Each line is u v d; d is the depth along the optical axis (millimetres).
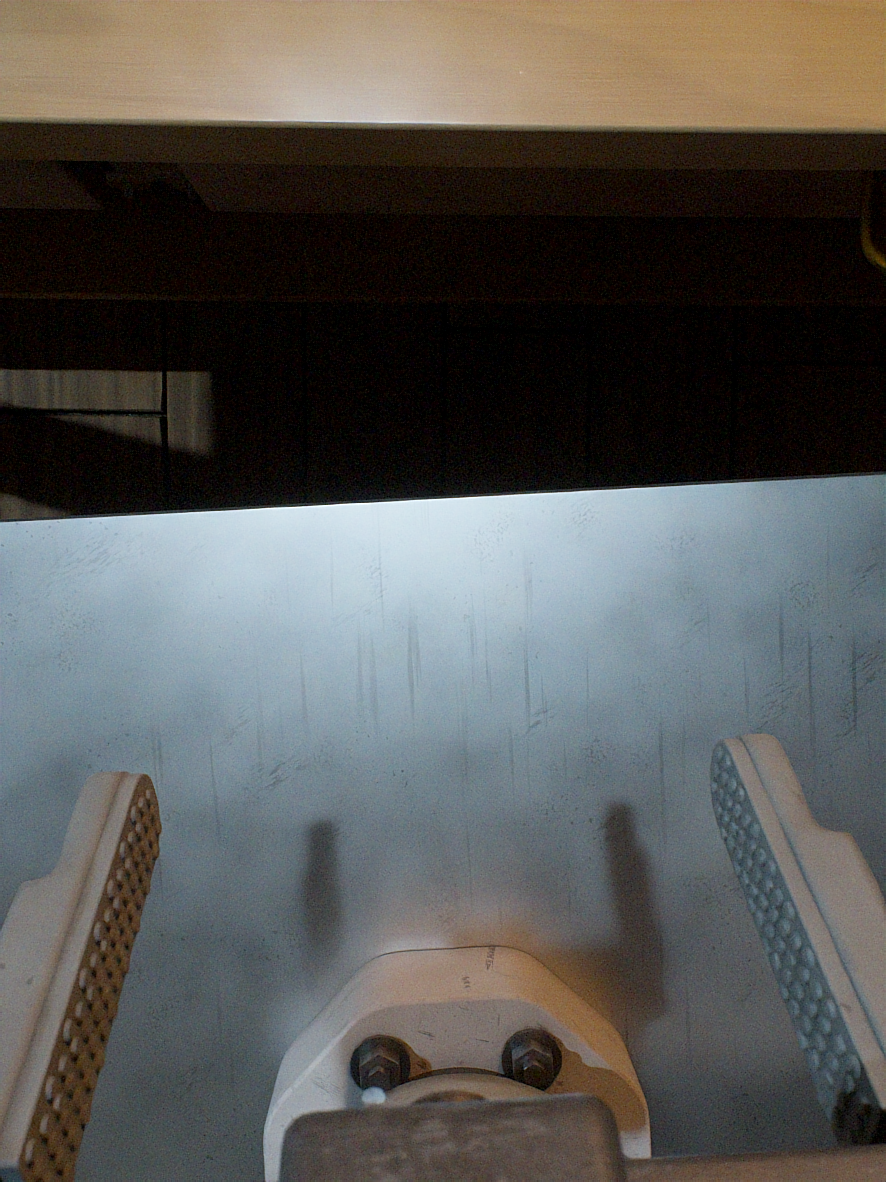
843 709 450
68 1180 138
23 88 296
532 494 438
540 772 450
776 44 299
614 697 447
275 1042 459
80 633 440
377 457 1081
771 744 181
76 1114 143
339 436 1078
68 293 874
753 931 458
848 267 885
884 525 443
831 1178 106
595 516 440
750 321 1075
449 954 450
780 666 447
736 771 177
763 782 172
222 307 1064
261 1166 464
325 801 449
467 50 297
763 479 441
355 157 324
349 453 1080
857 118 301
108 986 158
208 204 441
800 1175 106
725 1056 464
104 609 439
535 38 297
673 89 299
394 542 439
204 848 450
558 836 453
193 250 873
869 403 1087
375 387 1074
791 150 316
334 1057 412
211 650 442
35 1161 129
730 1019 462
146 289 875
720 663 447
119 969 165
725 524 441
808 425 1087
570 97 299
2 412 1080
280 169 394
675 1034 462
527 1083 401
